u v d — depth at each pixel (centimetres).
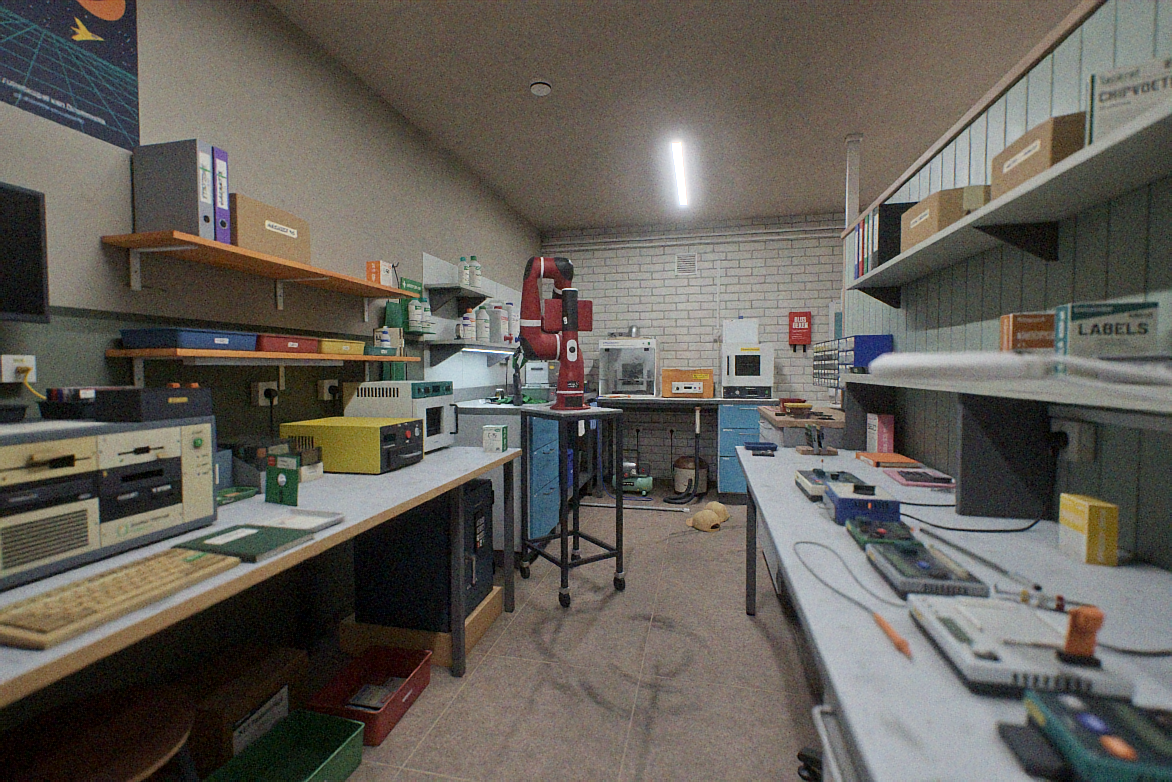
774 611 241.5
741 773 145.2
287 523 123.6
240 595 182.3
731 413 423.1
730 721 166.5
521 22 204.8
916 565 85.4
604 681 188.0
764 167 353.9
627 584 272.1
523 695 180.1
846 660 64.3
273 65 195.0
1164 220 93.8
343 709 156.3
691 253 487.1
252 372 186.7
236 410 180.3
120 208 144.1
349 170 237.2
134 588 83.5
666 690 182.6
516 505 291.8
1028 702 51.2
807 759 142.2
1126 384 78.3
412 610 201.6
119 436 103.7
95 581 85.3
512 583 241.4
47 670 66.3
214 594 88.9
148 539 109.2
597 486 453.2
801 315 464.5
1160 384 72.0
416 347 293.6
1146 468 97.3
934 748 49.4
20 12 122.7
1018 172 106.3
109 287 141.5
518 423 289.8
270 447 160.3
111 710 98.5
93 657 71.3
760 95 260.2
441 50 222.6
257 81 188.1
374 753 153.2
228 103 176.6
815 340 467.1
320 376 219.9
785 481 165.3
